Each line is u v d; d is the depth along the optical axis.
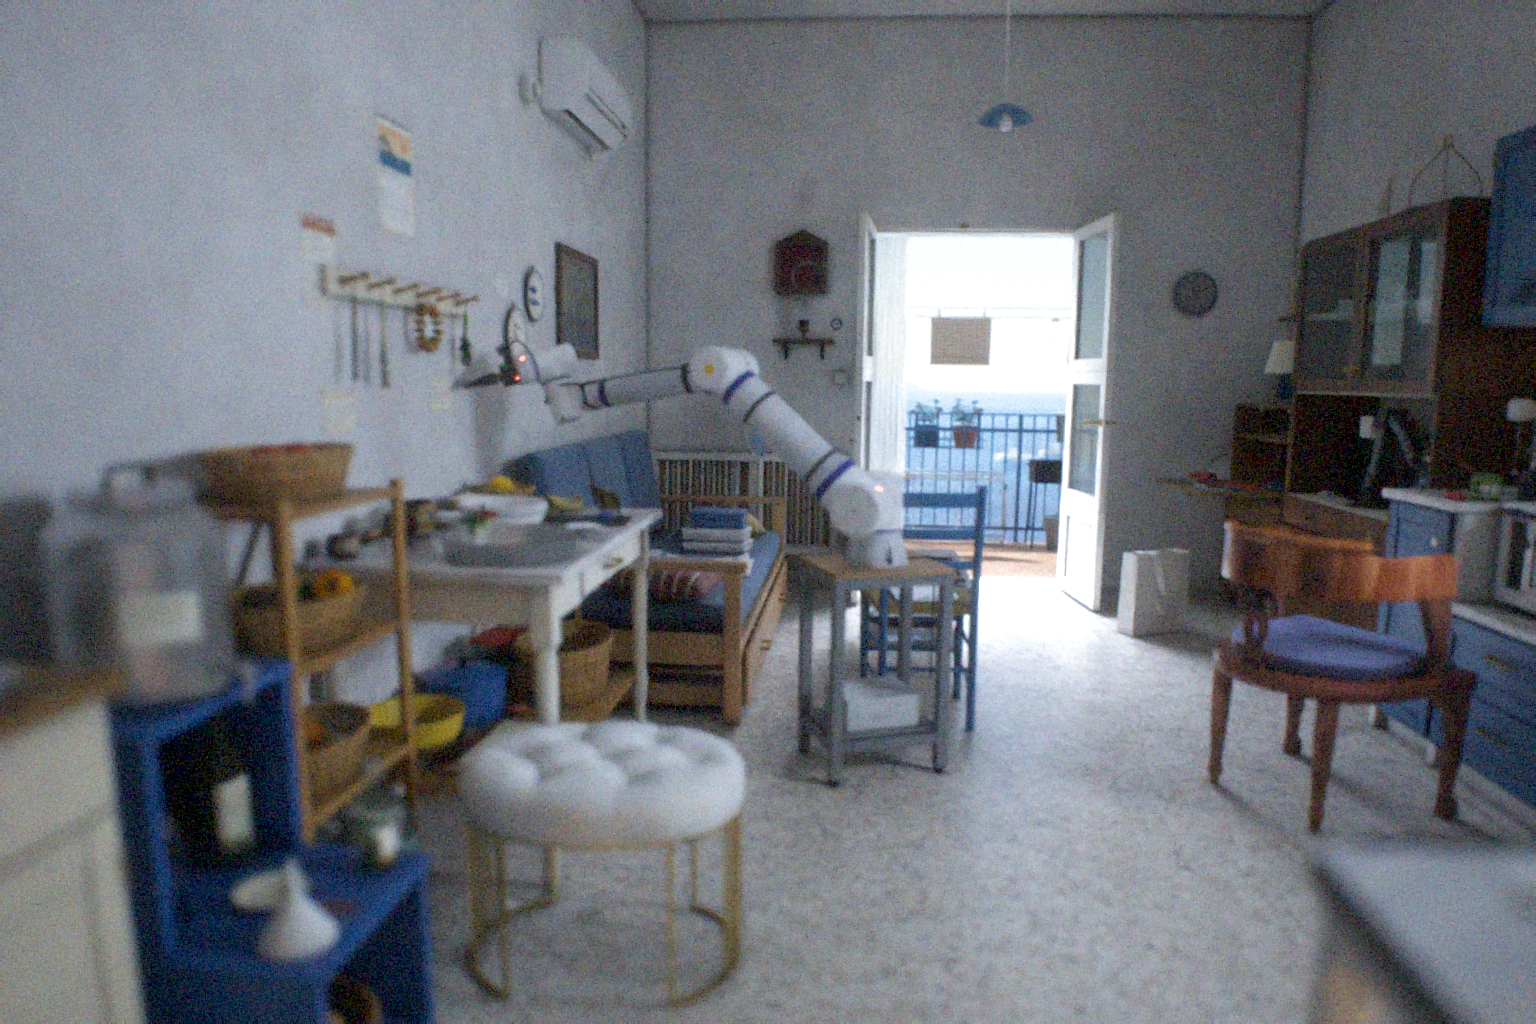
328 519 2.369
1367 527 3.850
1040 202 5.553
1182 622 4.870
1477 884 0.781
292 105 2.153
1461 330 3.368
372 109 2.514
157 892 1.330
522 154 3.651
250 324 2.035
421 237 2.831
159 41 1.721
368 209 2.516
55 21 1.483
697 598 3.521
